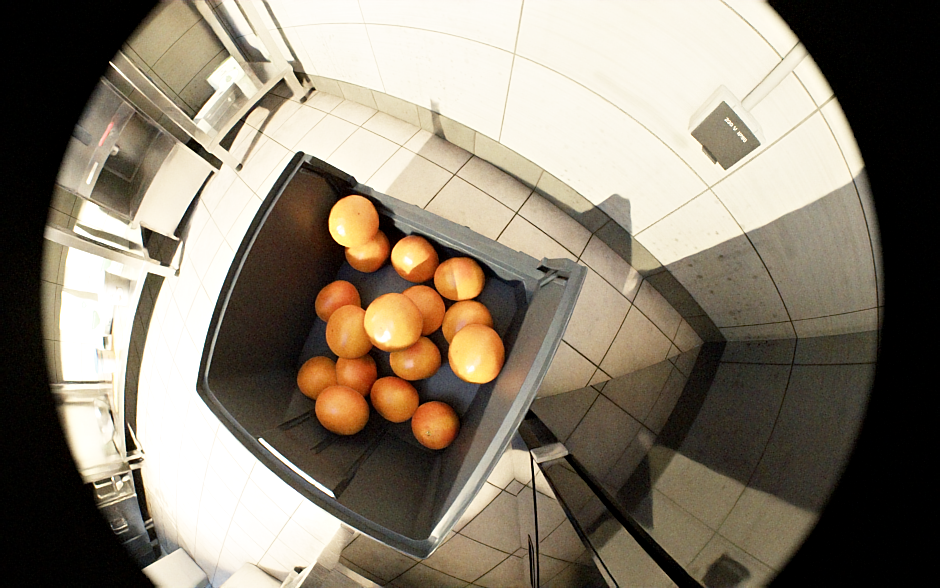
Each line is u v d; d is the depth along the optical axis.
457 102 0.479
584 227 0.608
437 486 0.377
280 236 0.352
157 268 0.476
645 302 0.577
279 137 0.676
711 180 0.239
